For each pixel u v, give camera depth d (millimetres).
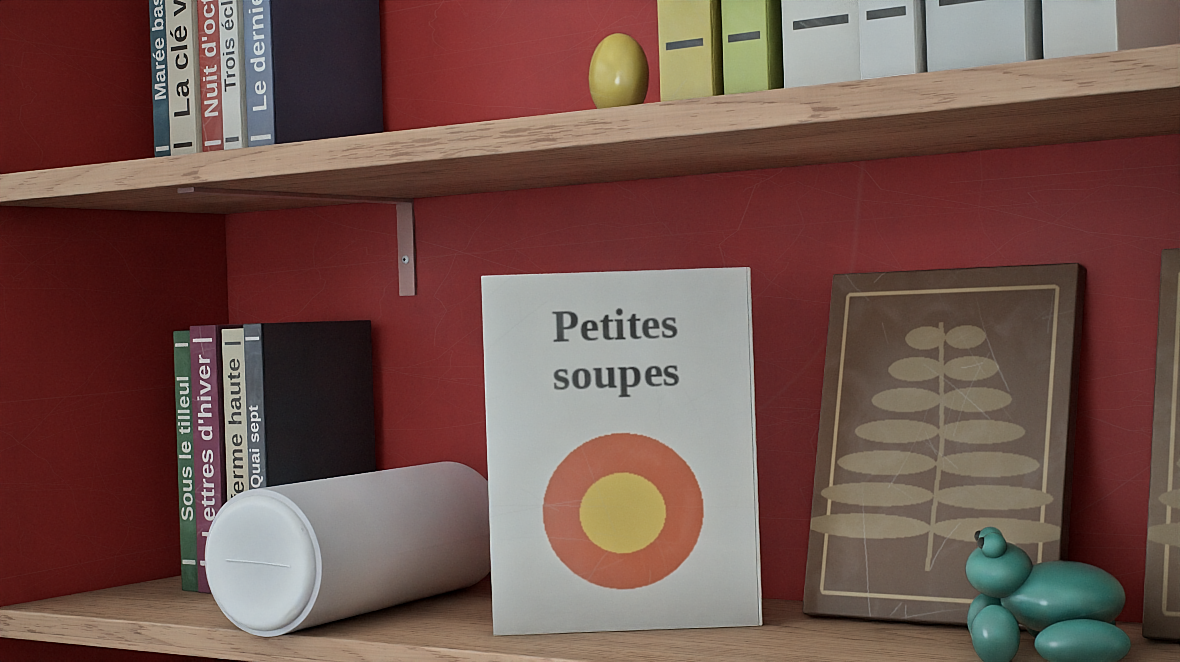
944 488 1056
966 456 1053
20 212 1276
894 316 1099
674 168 1138
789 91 903
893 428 1082
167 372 1379
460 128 1016
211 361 1273
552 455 1063
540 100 1262
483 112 1289
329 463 1297
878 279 1111
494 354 1062
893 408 1085
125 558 1342
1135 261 1038
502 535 1063
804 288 1153
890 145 1031
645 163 1094
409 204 1324
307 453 1279
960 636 1013
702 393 1065
